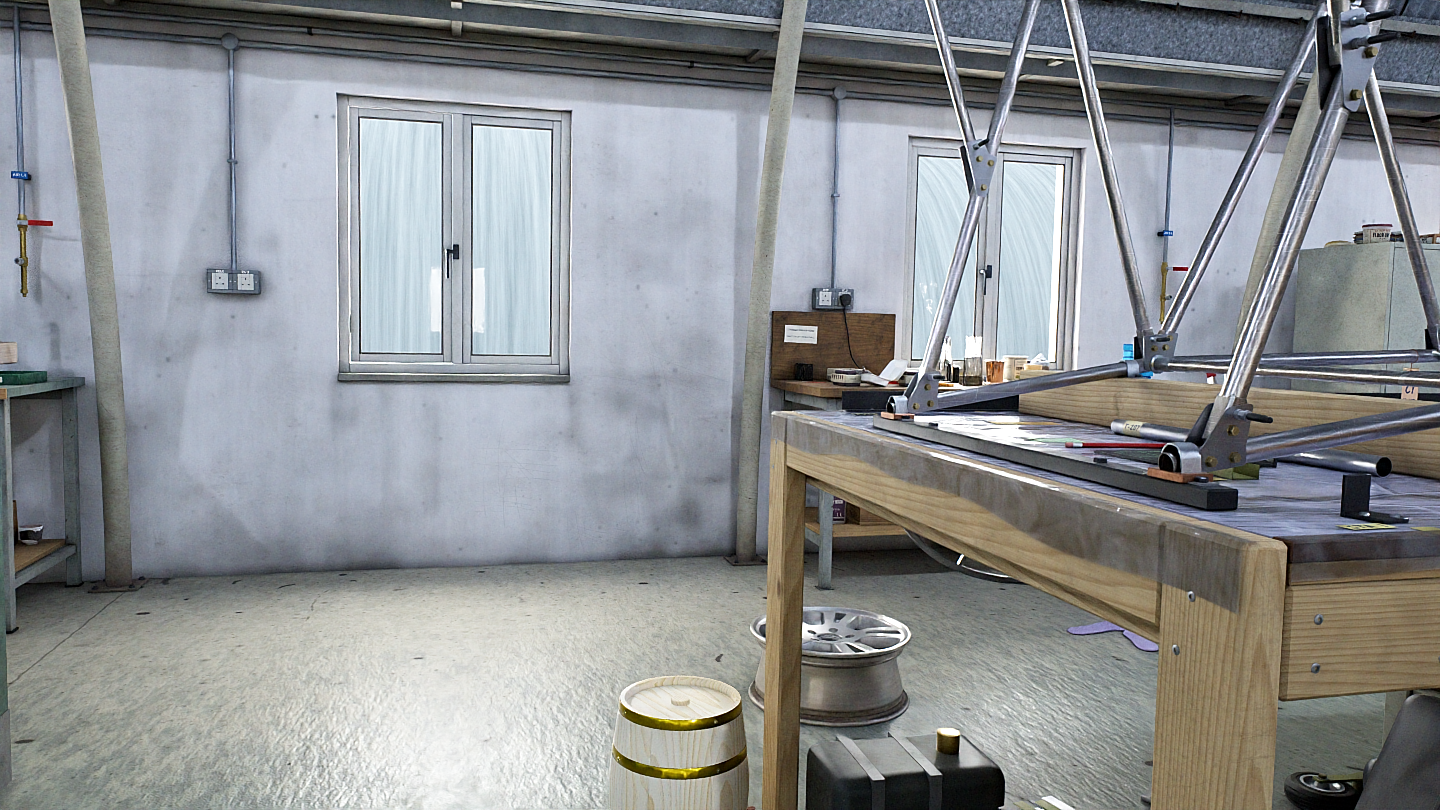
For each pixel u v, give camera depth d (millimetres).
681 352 4336
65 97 3301
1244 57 4353
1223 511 920
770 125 3894
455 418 4119
